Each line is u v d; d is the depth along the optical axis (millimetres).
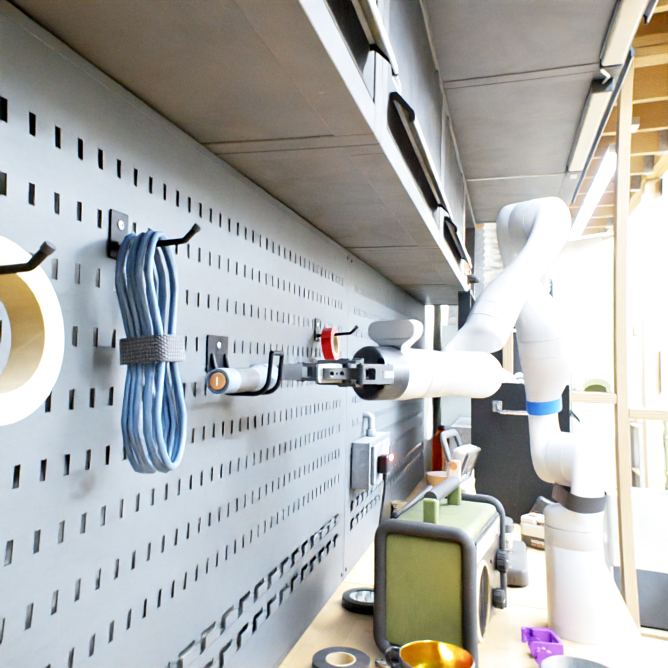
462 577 1015
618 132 2626
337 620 1196
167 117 684
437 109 1293
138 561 635
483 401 1984
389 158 794
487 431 1976
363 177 876
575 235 5940
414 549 1048
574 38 1206
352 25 611
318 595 1218
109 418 584
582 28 1174
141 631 645
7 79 476
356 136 715
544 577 1480
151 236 570
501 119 1573
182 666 714
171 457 578
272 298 971
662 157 4046
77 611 553
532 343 1166
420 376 913
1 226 466
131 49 543
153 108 662
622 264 2576
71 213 535
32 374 424
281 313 1010
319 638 1122
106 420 580
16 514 484
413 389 912
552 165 1923
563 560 1171
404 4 889
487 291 1077
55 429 519
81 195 547
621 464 2536
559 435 1213
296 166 834
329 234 1265
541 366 1166
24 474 490
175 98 635
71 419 536
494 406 1974
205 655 778
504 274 1082
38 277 437
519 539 1780
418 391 922
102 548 581
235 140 745
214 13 484
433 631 1030
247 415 882
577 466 1159
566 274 6519
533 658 1085
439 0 1082
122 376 602
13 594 486
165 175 674
